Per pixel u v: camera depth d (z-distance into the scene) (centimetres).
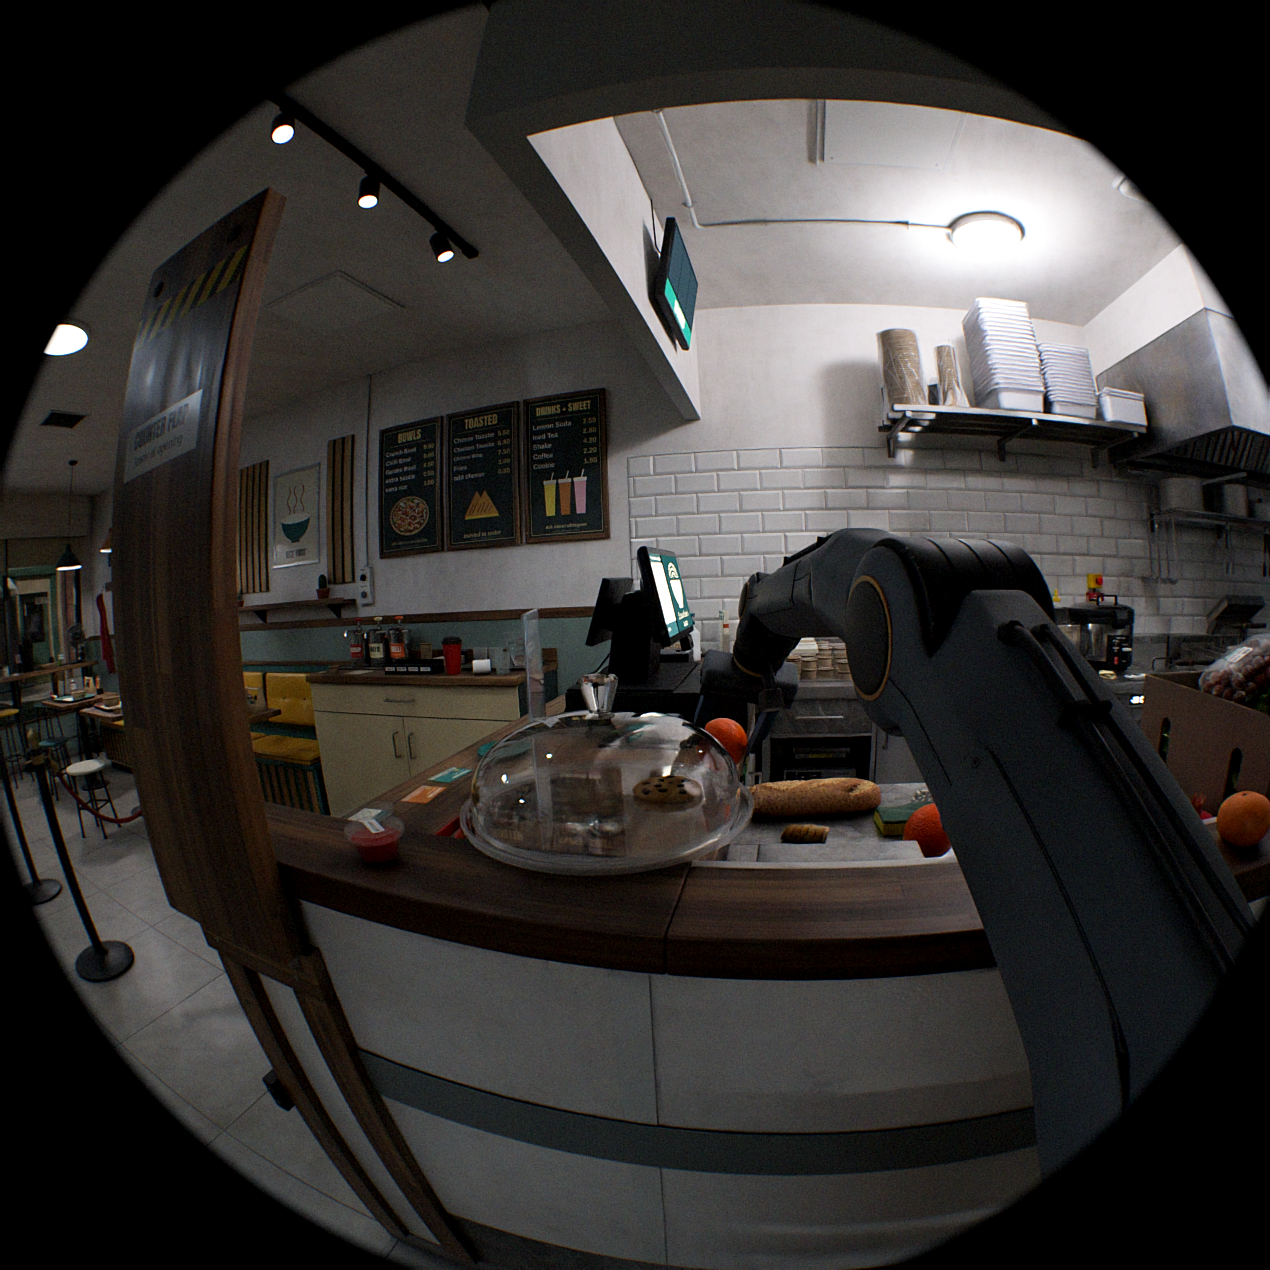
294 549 330.8
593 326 275.3
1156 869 12.1
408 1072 50.6
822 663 235.8
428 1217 56.7
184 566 42.3
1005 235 148.6
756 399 263.5
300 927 51.3
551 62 57.7
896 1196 40.6
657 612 147.7
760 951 38.1
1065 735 17.5
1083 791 15.7
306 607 333.6
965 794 20.5
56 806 257.8
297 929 51.5
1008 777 18.6
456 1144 52.4
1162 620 226.9
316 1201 69.9
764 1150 42.2
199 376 40.4
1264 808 29.9
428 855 52.6
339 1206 70.7
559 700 184.4
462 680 257.0
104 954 129.2
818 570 41.4
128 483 44.4
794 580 49.8
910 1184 40.1
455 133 114.5
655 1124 44.5
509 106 60.2
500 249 190.8
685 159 139.4
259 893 44.4
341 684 275.9
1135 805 13.5
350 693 275.1
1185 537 217.5
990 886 18.0
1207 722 59.6
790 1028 40.5
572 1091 46.2
